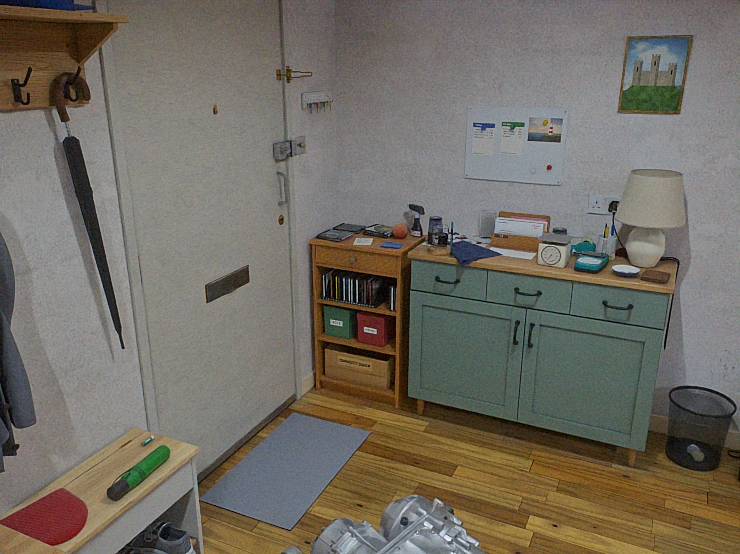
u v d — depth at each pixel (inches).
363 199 134.27
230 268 106.17
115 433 88.12
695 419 107.22
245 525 97.29
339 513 99.80
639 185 101.53
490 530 96.33
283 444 117.09
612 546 93.38
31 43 68.31
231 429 113.10
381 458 113.39
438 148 124.00
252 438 119.31
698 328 113.31
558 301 105.96
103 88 78.25
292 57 113.89
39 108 70.97
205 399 105.13
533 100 113.92
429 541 79.83
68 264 77.23
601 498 103.41
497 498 103.26
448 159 123.79
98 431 85.31
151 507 80.13
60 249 75.92
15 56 66.92
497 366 114.60
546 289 106.24
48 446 78.45
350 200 135.67
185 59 90.08
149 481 78.88
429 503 87.54
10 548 52.47
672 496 104.02
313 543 81.42
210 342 104.16
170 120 89.08
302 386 133.19
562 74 110.65
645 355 102.47
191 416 102.48
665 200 100.12
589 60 108.22
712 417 105.82
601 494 104.35
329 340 131.52
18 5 61.07
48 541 68.80
